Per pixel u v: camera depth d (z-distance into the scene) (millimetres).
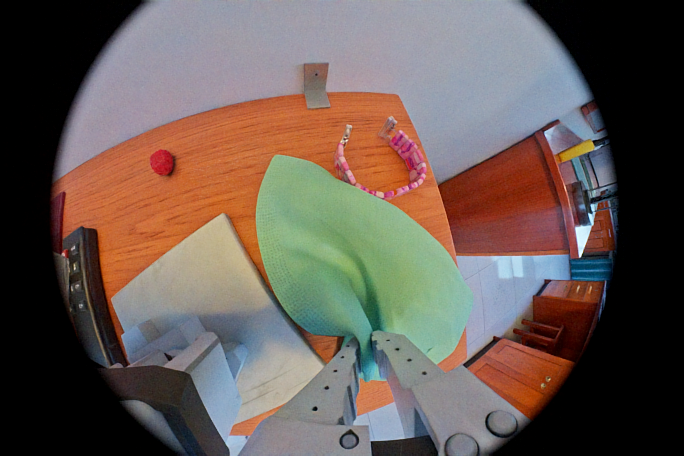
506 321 1068
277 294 92
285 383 94
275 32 90
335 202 103
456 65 137
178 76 92
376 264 101
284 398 90
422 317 88
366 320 84
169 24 53
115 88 66
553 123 250
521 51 98
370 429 733
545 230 338
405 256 91
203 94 121
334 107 158
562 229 282
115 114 85
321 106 152
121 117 92
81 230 72
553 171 287
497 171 489
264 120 143
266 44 98
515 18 64
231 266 106
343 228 105
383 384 111
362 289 125
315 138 147
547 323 957
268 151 137
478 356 926
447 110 225
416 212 148
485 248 591
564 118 229
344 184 110
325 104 153
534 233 377
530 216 388
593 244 1145
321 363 102
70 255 63
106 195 100
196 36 70
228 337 95
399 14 87
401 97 191
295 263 113
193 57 84
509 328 1060
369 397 107
